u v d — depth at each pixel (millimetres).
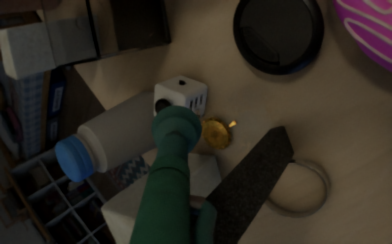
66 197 2566
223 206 112
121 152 208
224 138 212
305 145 177
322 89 154
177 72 223
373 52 104
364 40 105
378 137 142
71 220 2457
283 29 137
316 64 150
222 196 115
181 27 201
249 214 125
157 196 78
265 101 183
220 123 209
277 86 173
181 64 217
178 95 188
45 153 2604
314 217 195
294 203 202
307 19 126
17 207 2063
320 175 169
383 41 97
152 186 85
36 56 218
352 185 165
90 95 2006
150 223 66
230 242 110
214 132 216
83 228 2455
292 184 197
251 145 206
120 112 218
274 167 155
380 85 130
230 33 178
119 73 274
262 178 142
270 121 187
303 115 169
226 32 179
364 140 148
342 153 161
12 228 2292
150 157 300
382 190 151
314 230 200
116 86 287
